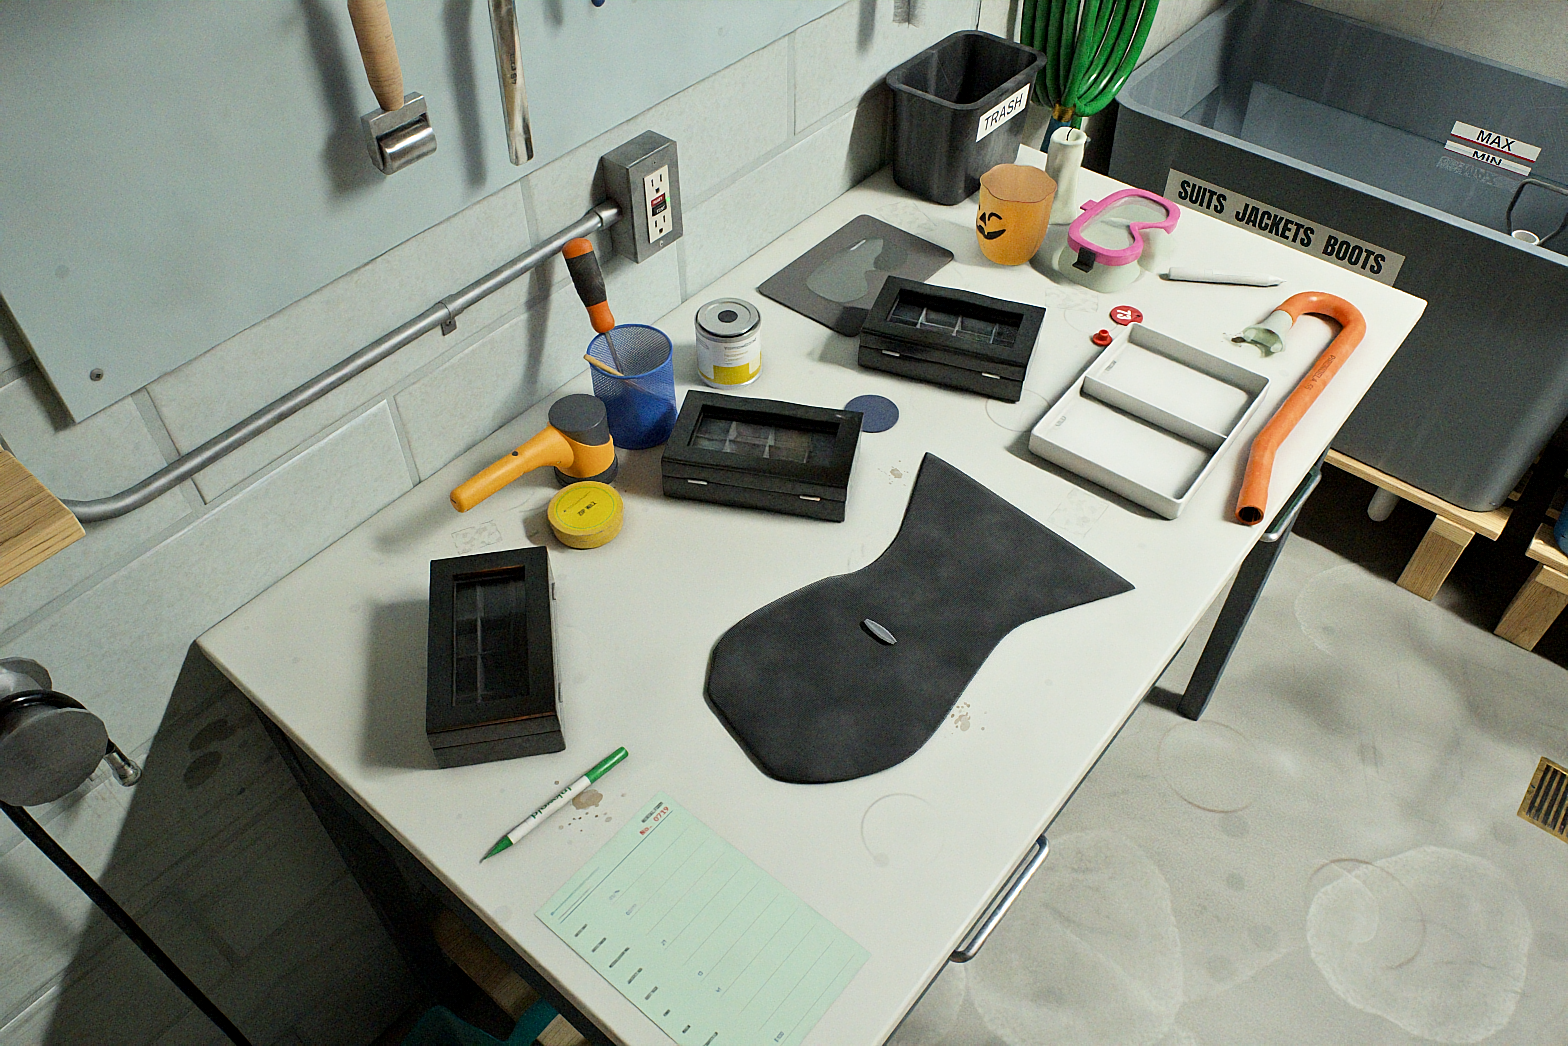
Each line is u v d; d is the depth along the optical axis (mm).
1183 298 1406
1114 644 1053
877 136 1576
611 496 1150
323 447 1080
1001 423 1255
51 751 892
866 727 985
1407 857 1872
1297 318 1378
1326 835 1900
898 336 1267
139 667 1033
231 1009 1380
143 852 1145
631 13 1098
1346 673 2120
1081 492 1183
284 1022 1481
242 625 1073
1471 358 1890
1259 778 1974
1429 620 2202
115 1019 1227
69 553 925
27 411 843
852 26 1411
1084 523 1154
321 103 892
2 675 919
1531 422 1890
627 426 1207
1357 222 1881
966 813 939
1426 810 1929
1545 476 2464
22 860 1032
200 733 1130
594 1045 993
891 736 980
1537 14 2086
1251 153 1915
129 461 929
